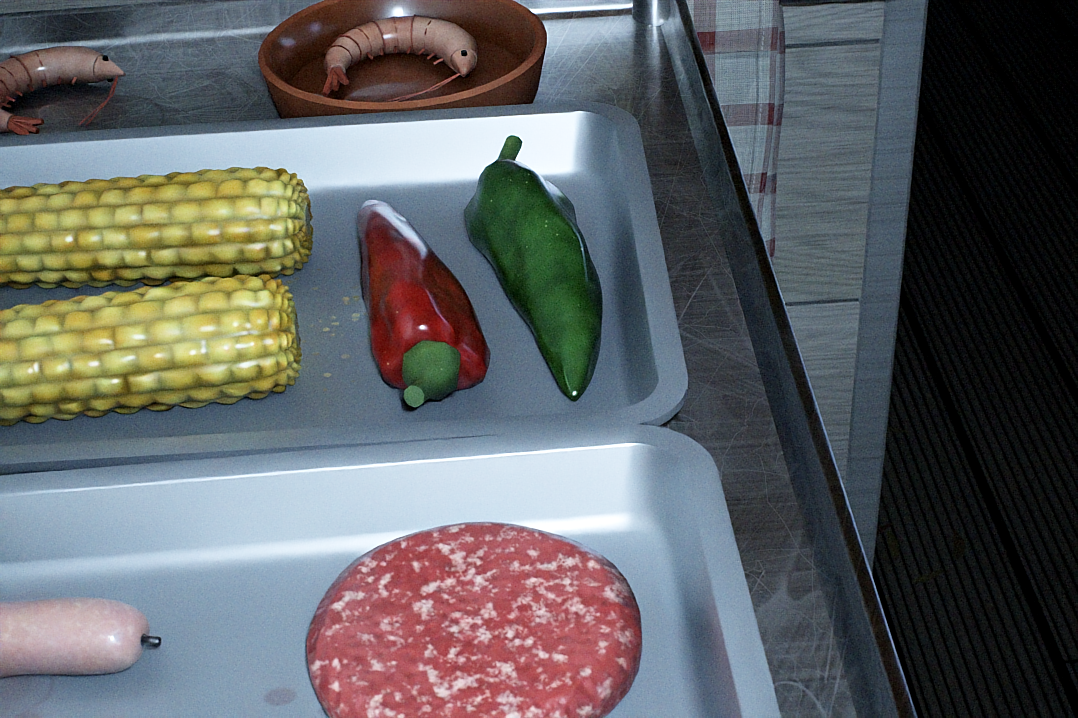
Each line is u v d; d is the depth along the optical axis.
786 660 0.537
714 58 1.043
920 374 2.051
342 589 0.538
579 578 0.538
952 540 1.805
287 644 0.548
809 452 0.601
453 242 0.749
